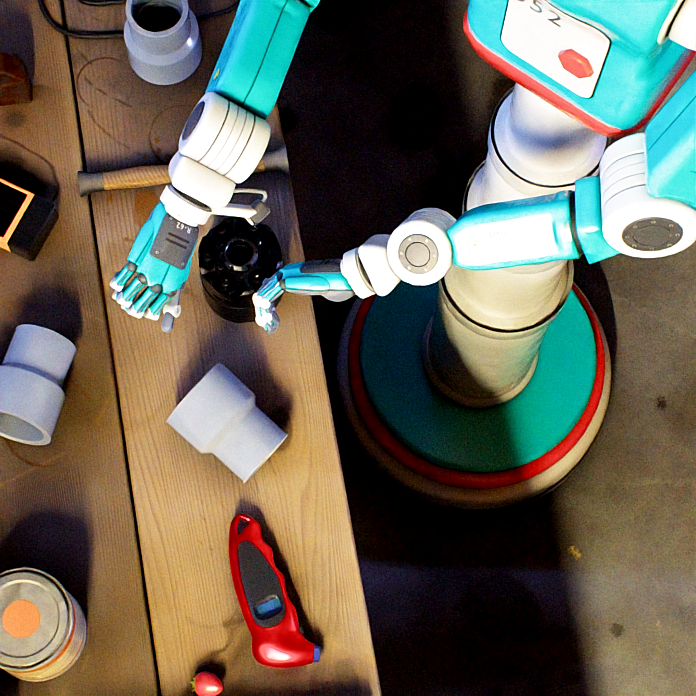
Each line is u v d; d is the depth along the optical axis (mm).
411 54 2703
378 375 2397
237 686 1576
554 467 2427
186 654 1583
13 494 1622
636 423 2541
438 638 2446
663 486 2515
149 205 1707
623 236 1403
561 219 1434
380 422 2405
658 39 1243
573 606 2463
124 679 1576
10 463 1631
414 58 2701
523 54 1405
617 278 2604
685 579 2477
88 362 1660
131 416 1646
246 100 1419
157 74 1718
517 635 2450
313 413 1650
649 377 2561
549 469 2425
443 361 2286
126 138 1727
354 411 2445
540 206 1441
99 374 1657
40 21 1761
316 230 2617
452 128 2669
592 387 2403
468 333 2106
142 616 1592
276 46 1433
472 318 2047
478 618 2455
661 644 2450
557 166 1636
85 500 1622
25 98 1725
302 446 1641
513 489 2418
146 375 1658
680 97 1328
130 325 1671
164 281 1428
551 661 2440
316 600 1600
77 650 1563
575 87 1397
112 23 1762
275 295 1521
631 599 2467
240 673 1579
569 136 1568
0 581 1504
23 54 1750
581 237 1427
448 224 1489
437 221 1476
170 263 1426
